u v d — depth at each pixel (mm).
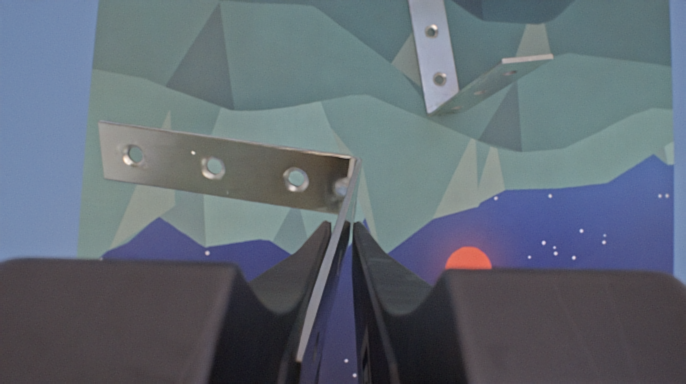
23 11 251
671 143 307
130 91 257
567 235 291
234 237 261
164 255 254
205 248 258
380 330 67
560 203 292
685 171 309
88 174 251
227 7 268
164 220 256
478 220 283
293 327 67
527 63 188
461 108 267
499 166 287
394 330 59
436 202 280
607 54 304
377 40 280
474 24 290
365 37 279
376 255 105
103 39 256
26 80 250
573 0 302
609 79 303
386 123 278
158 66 260
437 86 282
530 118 292
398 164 278
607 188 298
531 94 294
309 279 88
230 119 264
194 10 265
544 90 295
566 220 292
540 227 289
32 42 251
